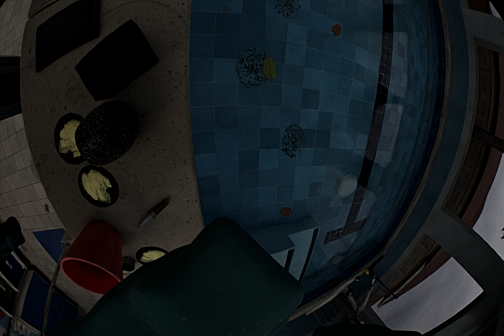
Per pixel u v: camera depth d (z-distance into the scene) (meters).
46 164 0.132
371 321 1.938
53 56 0.072
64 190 0.162
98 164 0.136
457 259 0.756
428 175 1.224
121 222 0.229
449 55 0.499
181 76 0.175
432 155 1.070
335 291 1.414
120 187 0.206
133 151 0.193
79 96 0.127
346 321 2.155
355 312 1.611
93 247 0.157
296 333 2.196
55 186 0.151
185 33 0.148
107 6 0.082
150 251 0.277
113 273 0.158
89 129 0.111
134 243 0.257
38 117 0.099
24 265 0.548
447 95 0.719
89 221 0.202
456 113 0.759
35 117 0.096
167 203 0.238
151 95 0.172
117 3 0.087
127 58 0.106
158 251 0.284
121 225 0.231
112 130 0.123
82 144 0.112
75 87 0.118
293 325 2.356
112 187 0.200
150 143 0.199
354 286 2.531
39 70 0.069
